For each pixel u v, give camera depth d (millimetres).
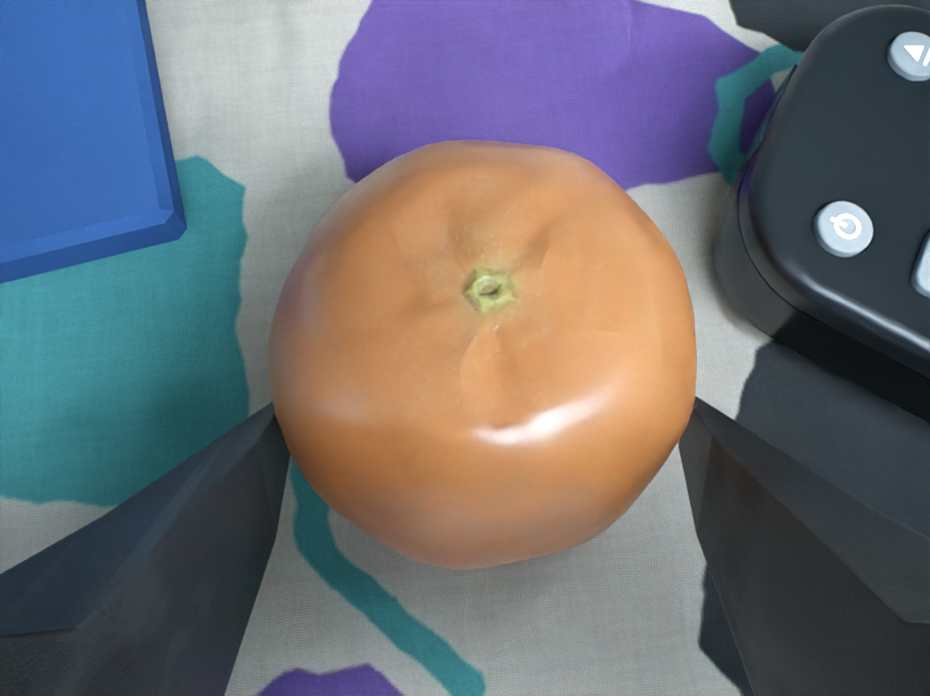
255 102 161
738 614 105
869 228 122
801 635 89
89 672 74
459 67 164
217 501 99
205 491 97
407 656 132
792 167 127
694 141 159
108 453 140
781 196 125
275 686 130
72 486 138
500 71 164
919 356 120
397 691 130
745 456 103
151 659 85
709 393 145
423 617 133
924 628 67
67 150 143
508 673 131
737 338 148
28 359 144
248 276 150
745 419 144
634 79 164
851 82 131
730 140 160
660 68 164
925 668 68
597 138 159
